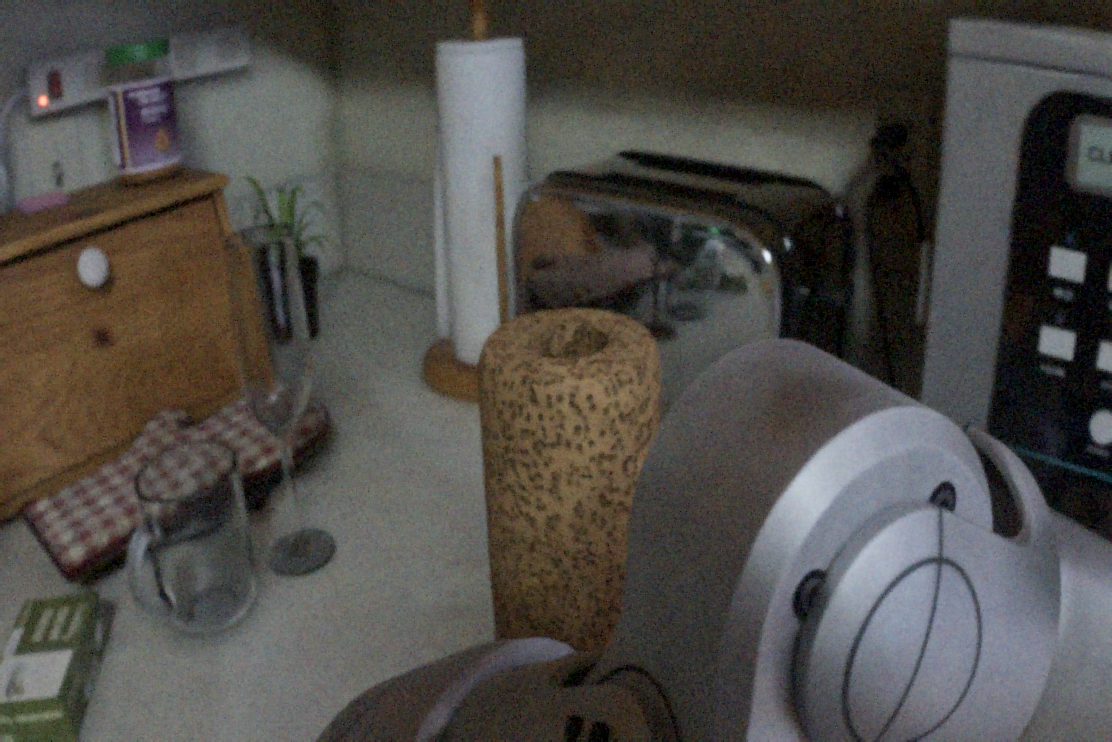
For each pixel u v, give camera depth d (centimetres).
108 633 55.2
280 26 113.2
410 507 70.8
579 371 25.7
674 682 12.9
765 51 78.2
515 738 15.6
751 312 62.0
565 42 93.3
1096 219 46.5
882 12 69.8
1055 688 13.5
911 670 11.2
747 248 61.0
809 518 11.1
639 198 66.6
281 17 113.0
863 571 11.0
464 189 84.5
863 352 77.6
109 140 95.3
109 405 76.2
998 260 52.0
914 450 11.5
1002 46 48.0
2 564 62.3
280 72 114.7
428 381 91.2
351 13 116.3
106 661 53.1
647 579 13.9
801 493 11.2
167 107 85.9
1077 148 46.1
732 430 12.9
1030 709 12.7
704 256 63.6
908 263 74.3
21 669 46.8
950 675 11.5
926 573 11.2
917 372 74.4
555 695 15.5
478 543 66.1
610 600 27.4
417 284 118.3
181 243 84.3
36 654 48.1
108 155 95.6
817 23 74.0
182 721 48.9
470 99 81.3
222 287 87.4
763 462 11.9
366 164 122.3
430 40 107.1
